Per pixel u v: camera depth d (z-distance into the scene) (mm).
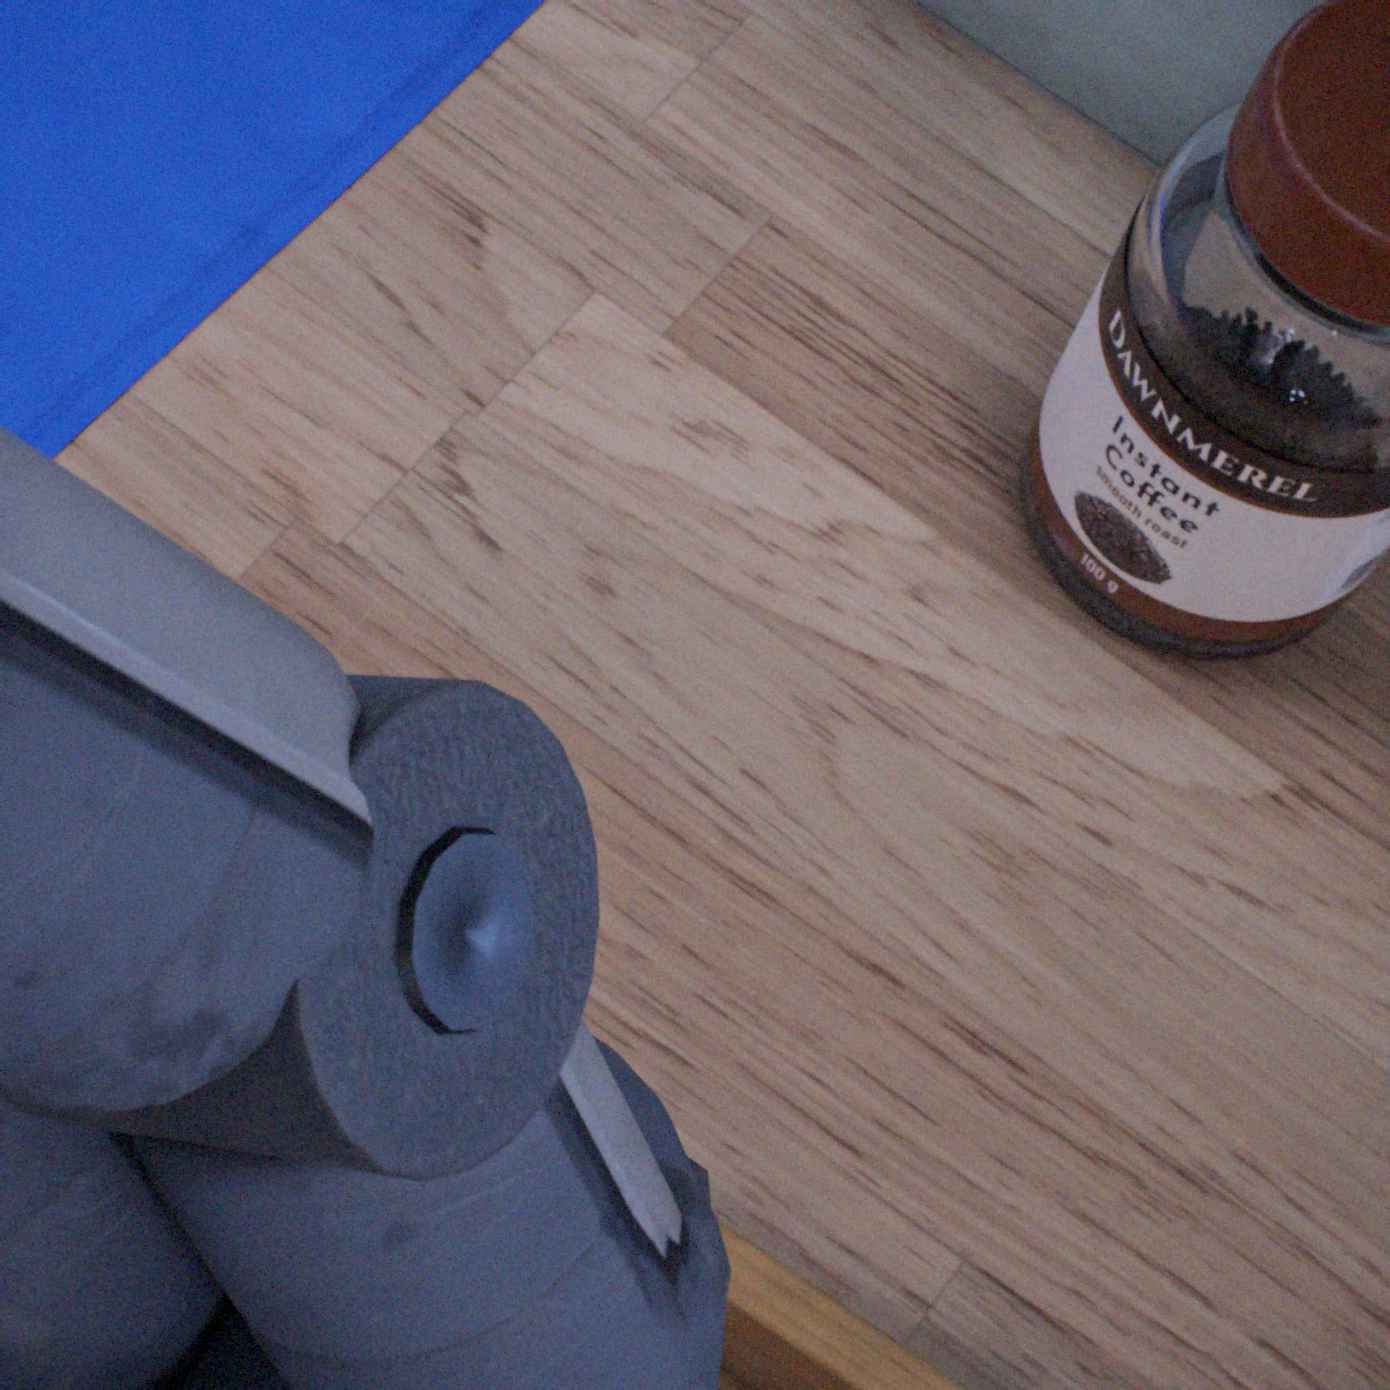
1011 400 635
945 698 601
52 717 78
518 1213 99
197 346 610
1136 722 605
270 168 631
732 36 666
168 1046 87
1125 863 591
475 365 618
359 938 90
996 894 583
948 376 635
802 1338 493
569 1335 102
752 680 596
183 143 630
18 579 77
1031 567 617
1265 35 615
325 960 89
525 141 645
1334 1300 557
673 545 606
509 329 623
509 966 96
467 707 94
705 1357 109
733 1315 499
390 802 91
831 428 625
